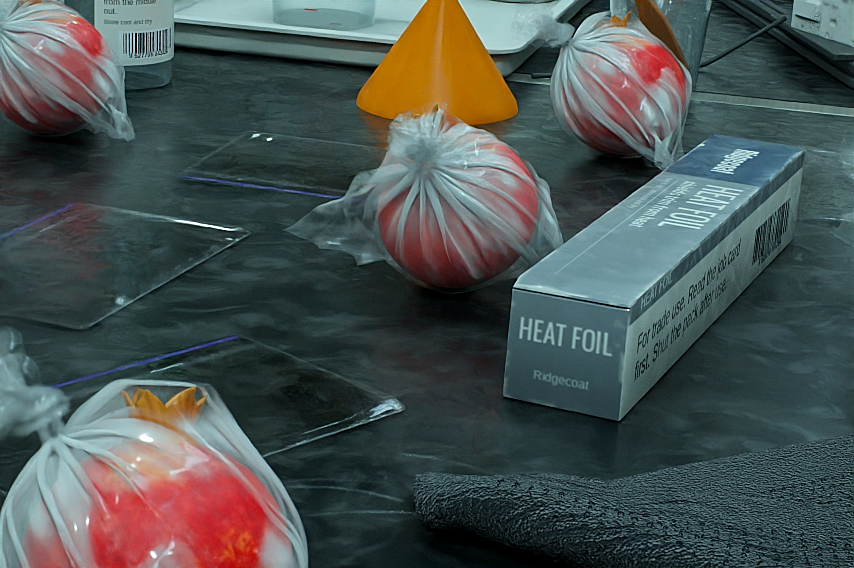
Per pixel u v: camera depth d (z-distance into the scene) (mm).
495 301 919
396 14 1661
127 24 1305
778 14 1637
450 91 1281
